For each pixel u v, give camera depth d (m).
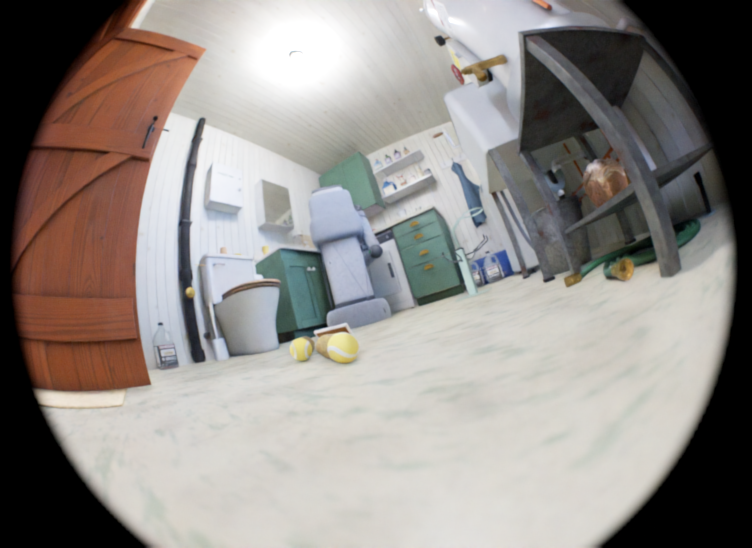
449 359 0.277
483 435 0.097
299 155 2.937
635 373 0.056
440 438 0.111
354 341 0.447
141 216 1.085
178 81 0.599
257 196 2.210
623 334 0.101
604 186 0.271
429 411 0.154
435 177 2.784
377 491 0.074
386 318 1.779
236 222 1.953
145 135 0.467
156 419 0.159
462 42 0.445
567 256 0.487
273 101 1.846
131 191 0.439
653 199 0.106
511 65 0.322
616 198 0.200
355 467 0.100
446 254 2.119
